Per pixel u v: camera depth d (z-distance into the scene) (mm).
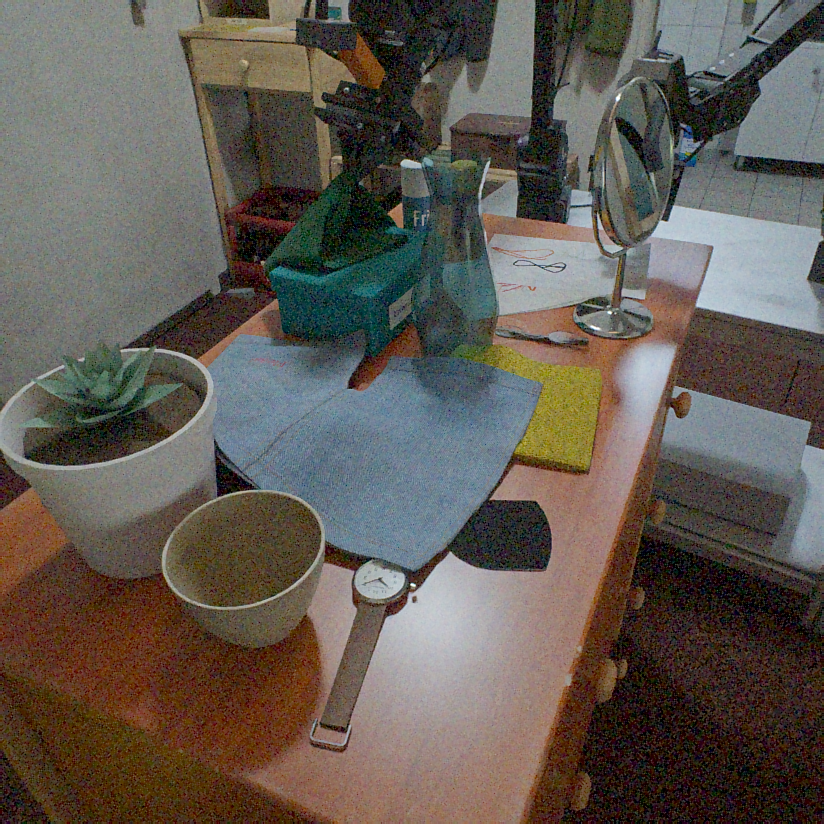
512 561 518
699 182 3452
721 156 3757
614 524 548
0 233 1802
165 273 2357
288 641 472
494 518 555
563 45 2049
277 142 2637
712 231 1405
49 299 1977
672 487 1471
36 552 542
